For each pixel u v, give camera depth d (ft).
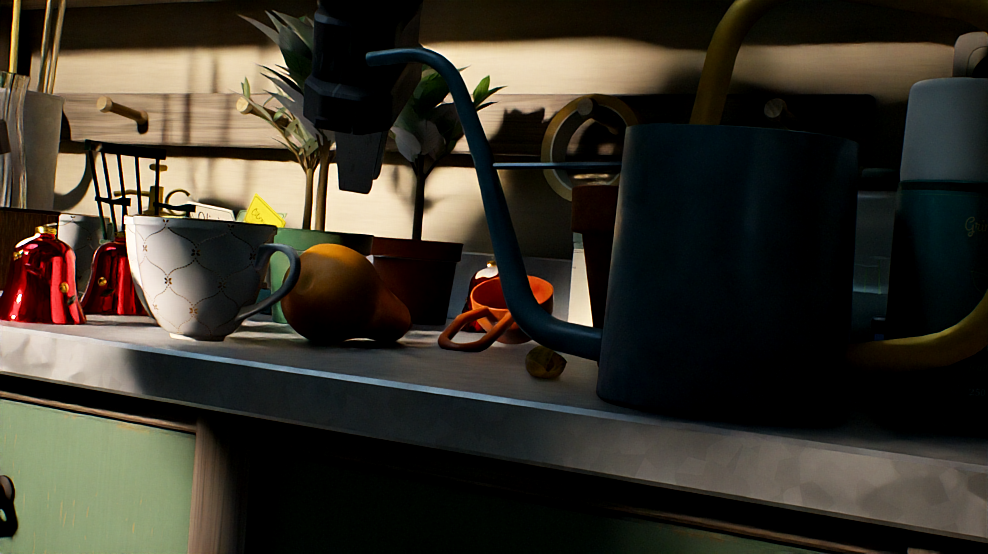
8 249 3.354
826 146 2.105
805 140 2.086
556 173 4.199
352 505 2.461
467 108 2.497
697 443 1.990
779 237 2.076
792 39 4.128
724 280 2.076
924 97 2.204
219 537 2.579
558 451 2.114
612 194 2.800
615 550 2.175
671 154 2.123
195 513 2.614
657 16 4.372
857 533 1.961
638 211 2.169
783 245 2.077
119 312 3.496
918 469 1.819
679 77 4.326
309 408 2.383
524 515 2.267
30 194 4.525
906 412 2.194
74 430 2.859
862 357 2.153
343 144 2.897
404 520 2.398
